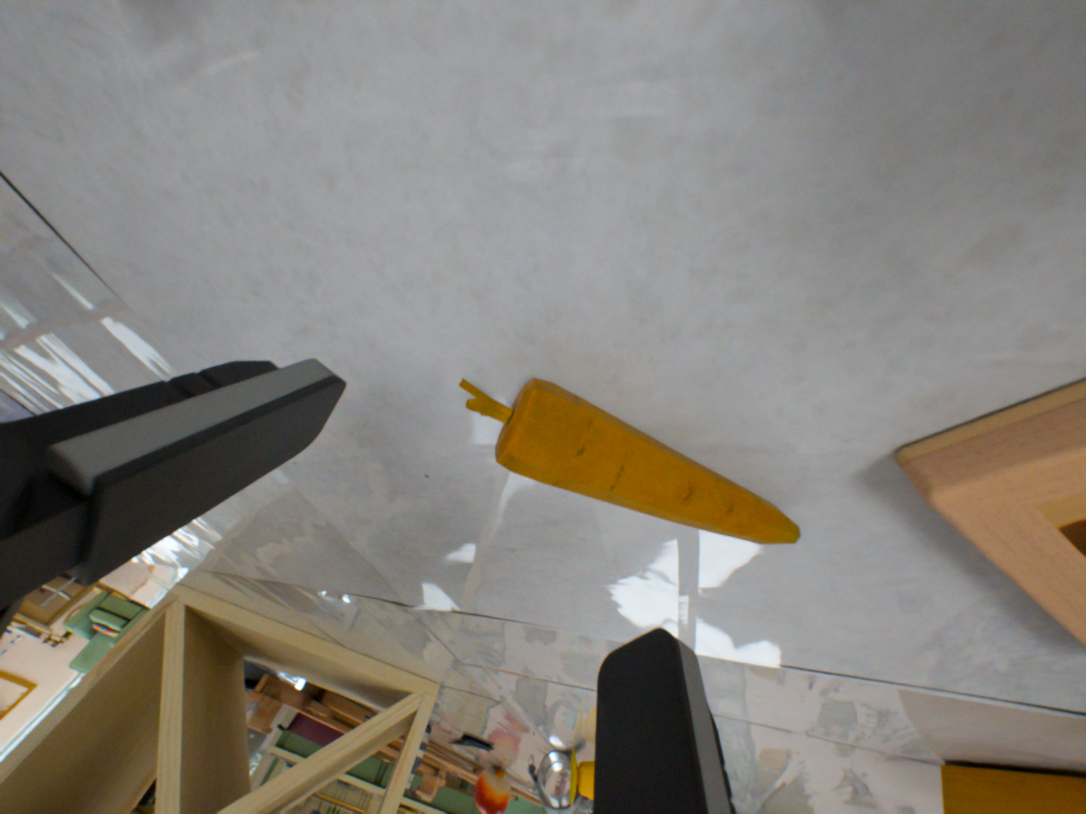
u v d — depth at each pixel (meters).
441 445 0.170
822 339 0.100
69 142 0.118
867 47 0.066
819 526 0.143
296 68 0.090
